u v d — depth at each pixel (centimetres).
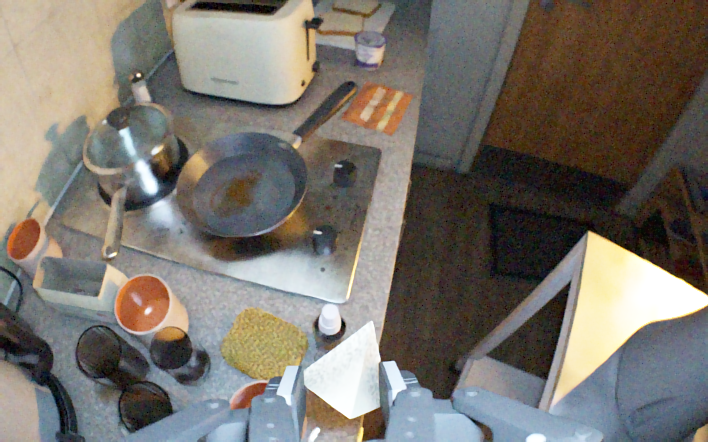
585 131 150.5
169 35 83.9
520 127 159.9
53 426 34.8
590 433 7.5
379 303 53.8
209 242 57.0
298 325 51.4
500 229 171.6
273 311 52.3
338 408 14.6
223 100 75.8
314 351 49.5
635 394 42.2
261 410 11.6
